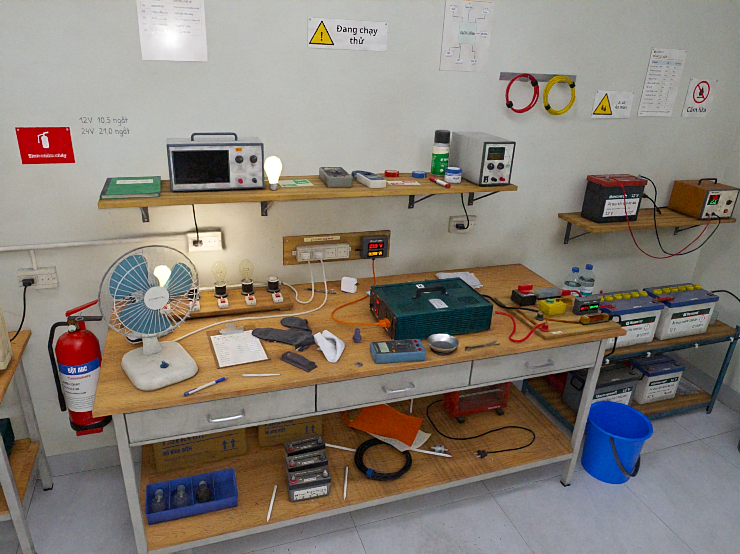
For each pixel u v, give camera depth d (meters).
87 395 1.953
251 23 1.806
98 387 1.513
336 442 2.208
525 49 2.168
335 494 1.949
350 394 1.725
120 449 1.529
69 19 1.635
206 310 1.915
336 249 2.194
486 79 2.164
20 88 1.663
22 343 1.857
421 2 1.962
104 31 1.678
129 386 1.524
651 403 2.730
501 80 2.187
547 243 2.599
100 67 1.712
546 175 2.442
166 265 2.034
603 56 2.298
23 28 1.606
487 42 2.100
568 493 2.271
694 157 2.696
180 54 1.770
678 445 2.588
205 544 1.771
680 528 2.119
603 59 2.303
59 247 1.858
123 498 2.135
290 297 2.115
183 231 2.005
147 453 2.095
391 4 1.930
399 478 2.037
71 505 2.088
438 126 2.175
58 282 1.921
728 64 2.537
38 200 1.803
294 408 1.675
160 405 1.471
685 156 2.673
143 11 1.688
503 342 1.860
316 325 1.913
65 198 1.828
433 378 1.815
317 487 1.908
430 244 2.383
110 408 1.429
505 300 2.146
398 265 2.371
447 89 2.126
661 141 2.585
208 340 1.781
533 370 1.960
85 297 1.981
